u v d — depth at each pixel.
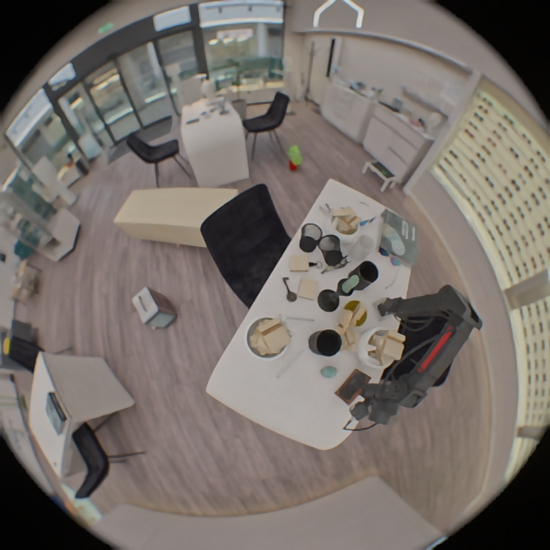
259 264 1.053
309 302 0.668
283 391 0.547
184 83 2.164
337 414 0.507
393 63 1.023
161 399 1.088
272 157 2.141
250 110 2.952
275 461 0.927
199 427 1.025
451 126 0.849
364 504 0.467
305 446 0.982
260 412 0.545
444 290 0.293
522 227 0.555
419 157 1.566
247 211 0.821
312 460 0.923
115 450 0.770
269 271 1.048
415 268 1.554
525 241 0.549
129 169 2.235
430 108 1.096
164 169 2.121
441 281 1.500
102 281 1.459
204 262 1.548
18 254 1.156
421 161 1.649
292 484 0.821
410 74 0.960
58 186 1.531
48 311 1.250
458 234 1.380
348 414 0.505
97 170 2.432
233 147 1.520
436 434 0.858
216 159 1.577
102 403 0.717
